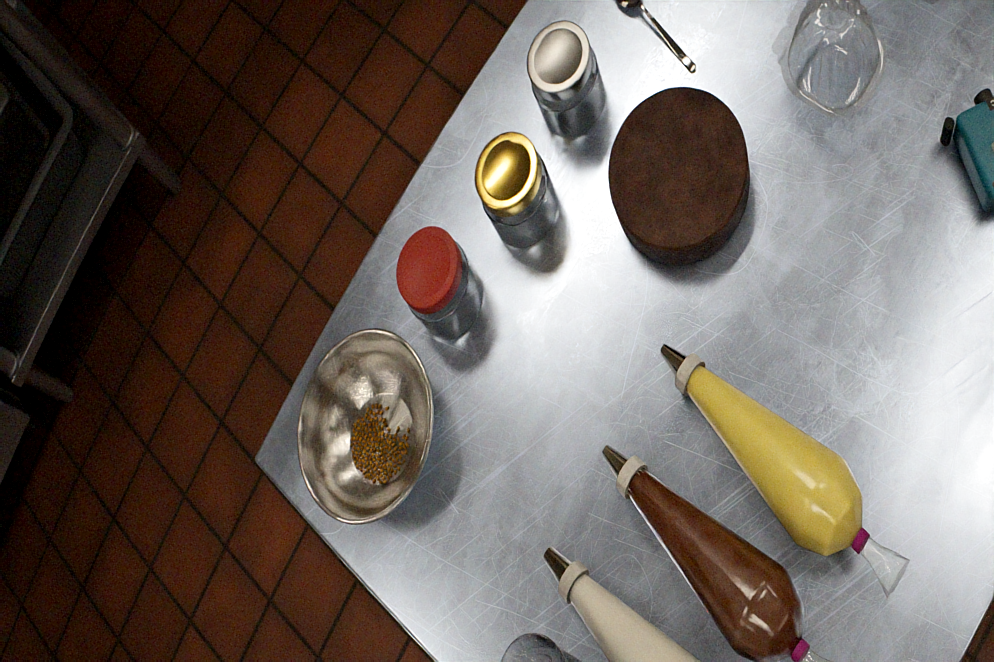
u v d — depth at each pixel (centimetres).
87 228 181.7
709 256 107.2
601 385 105.6
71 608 193.9
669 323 106.4
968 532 103.6
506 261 107.4
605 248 107.4
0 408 175.0
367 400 105.4
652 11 110.9
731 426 100.3
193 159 206.3
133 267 203.4
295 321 201.0
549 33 101.9
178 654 192.6
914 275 106.8
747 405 100.7
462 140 109.2
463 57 207.8
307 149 205.8
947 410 105.1
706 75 109.8
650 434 105.0
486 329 106.5
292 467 104.9
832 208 107.8
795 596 97.3
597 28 110.7
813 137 108.8
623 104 109.5
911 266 107.0
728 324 106.3
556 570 101.1
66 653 192.7
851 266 107.0
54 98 171.8
